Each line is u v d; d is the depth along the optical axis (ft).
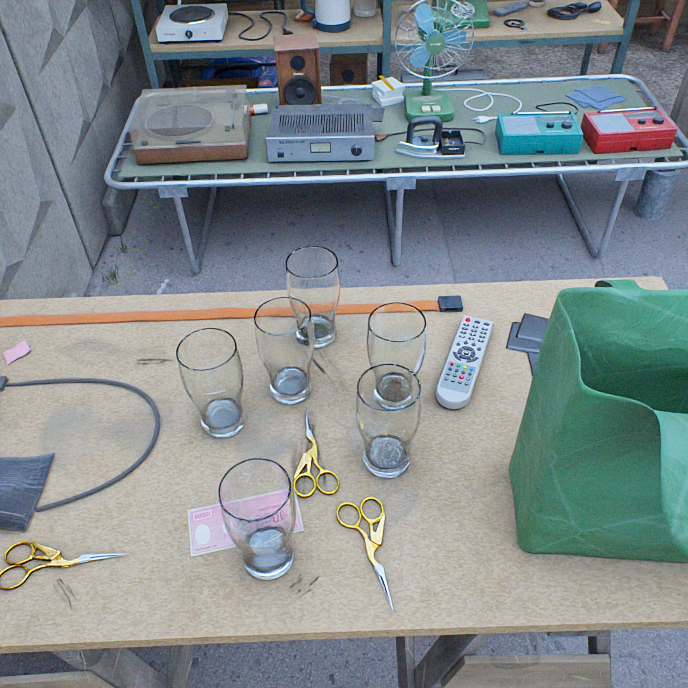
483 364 3.573
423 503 2.988
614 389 2.707
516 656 3.404
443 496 3.011
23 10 6.419
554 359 2.420
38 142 6.672
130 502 3.032
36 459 3.196
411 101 7.935
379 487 3.052
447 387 3.375
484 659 3.397
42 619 2.670
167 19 8.482
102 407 3.431
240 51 8.432
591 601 2.662
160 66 11.413
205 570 2.793
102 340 3.777
